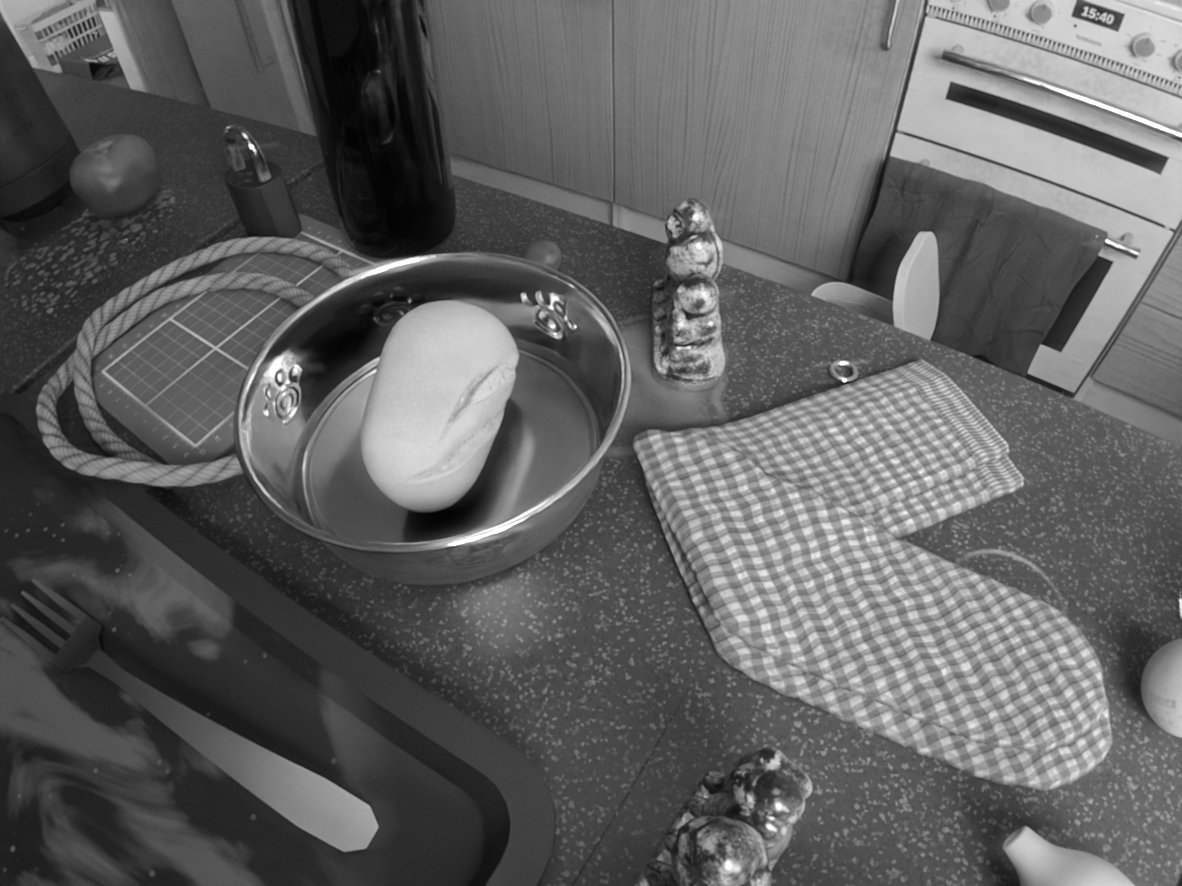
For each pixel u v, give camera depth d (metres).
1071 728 0.225
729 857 0.146
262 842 0.217
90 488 0.296
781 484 0.281
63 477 0.311
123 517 0.287
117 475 0.289
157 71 2.373
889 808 0.223
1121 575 0.272
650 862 0.204
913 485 0.294
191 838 0.216
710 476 0.285
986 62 1.026
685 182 1.606
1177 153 0.974
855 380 0.347
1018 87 1.066
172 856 0.212
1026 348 1.330
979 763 0.225
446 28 1.644
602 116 1.598
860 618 0.258
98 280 0.426
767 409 0.337
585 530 0.298
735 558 0.263
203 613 0.272
